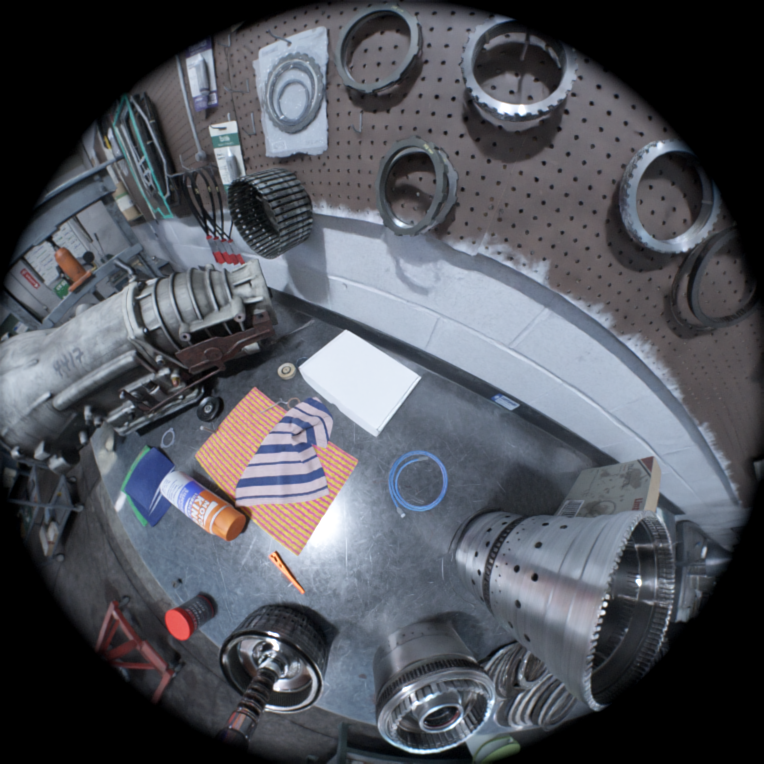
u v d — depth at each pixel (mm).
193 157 233
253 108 134
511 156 130
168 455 381
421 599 297
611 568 76
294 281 603
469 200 207
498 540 261
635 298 155
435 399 572
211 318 364
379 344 650
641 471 249
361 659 208
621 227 110
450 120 122
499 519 325
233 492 372
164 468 348
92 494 646
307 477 412
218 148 196
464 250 276
